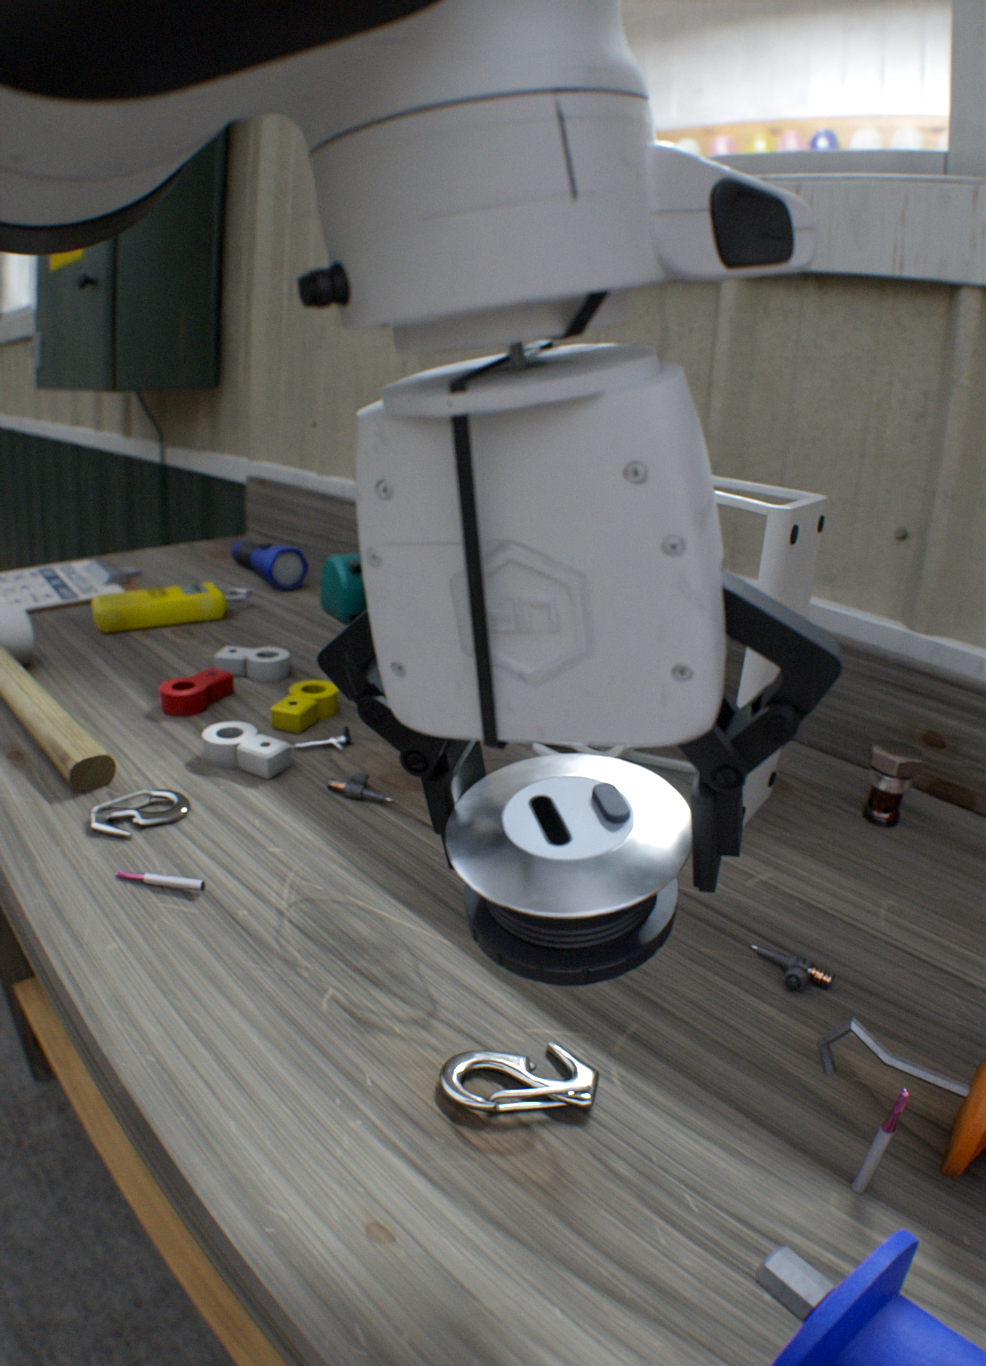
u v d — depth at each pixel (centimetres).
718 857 27.6
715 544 21.7
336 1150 31.4
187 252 131.7
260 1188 29.1
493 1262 27.0
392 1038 37.8
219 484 156.0
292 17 11.7
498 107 15.2
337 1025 38.3
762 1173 31.0
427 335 19.4
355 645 27.7
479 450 20.7
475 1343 23.8
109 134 12.8
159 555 123.3
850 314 65.2
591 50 15.4
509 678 23.7
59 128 12.1
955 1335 18.8
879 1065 36.7
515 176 15.9
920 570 64.8
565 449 20.0
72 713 68.5
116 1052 34.8
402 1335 23.9
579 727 23.8
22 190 15.8
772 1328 24.2
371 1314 24.6
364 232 17.4
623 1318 24.9
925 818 60.3
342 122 16.2
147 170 16.3
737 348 72.8
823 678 23.0
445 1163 31.2
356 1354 23.0
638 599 21.4
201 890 46.6
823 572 73.3
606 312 19.3
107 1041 35.3
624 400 19.2
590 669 22.7
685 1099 35.0
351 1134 32.2
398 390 21.4
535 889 24.8
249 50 12.0
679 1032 39.1
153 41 10.7
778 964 43.5
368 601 24.4
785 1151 32.0
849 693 67.8
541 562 21.6
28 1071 130.2
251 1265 25.8
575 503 20.6
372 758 64.9
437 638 23.9
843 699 68.3
